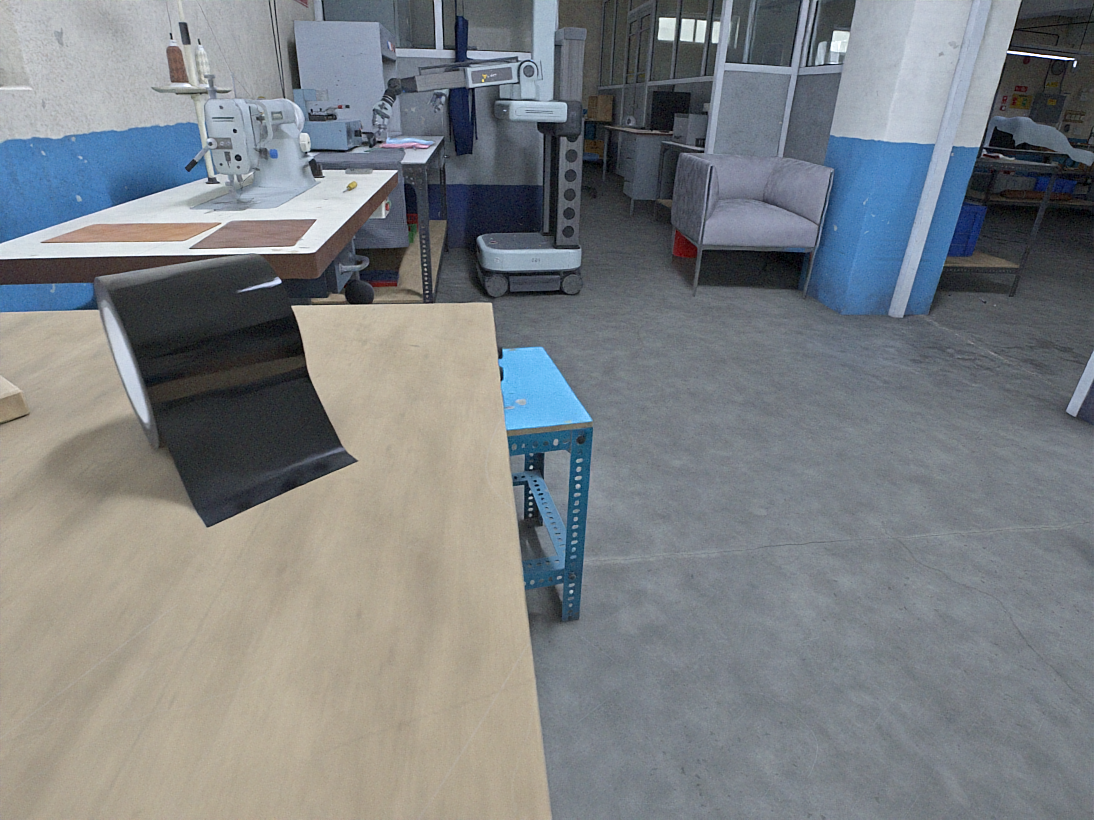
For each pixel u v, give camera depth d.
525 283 3.236
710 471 1.776
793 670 1.147
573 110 2.885
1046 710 1.066
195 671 0.175
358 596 0.205
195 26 1.947
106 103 1.455
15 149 1.146
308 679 0.174
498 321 2.912
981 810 0.905
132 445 0.287
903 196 2.923
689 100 5.593
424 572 0.217
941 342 2.856
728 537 1.505
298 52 2.902
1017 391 2.366
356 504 0.251
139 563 0.214
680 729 1.032
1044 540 1.516
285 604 0.200
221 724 0.160
